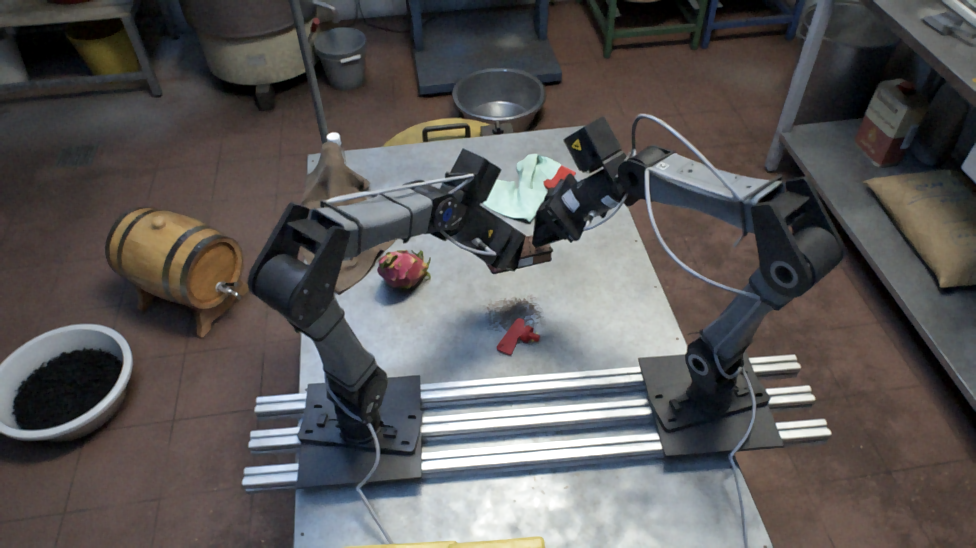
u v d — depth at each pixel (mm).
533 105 3144
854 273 2504
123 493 1970
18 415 2078
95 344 2238
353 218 862
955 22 1911
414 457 1110
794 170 2898
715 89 3311
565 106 3230
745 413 1157
